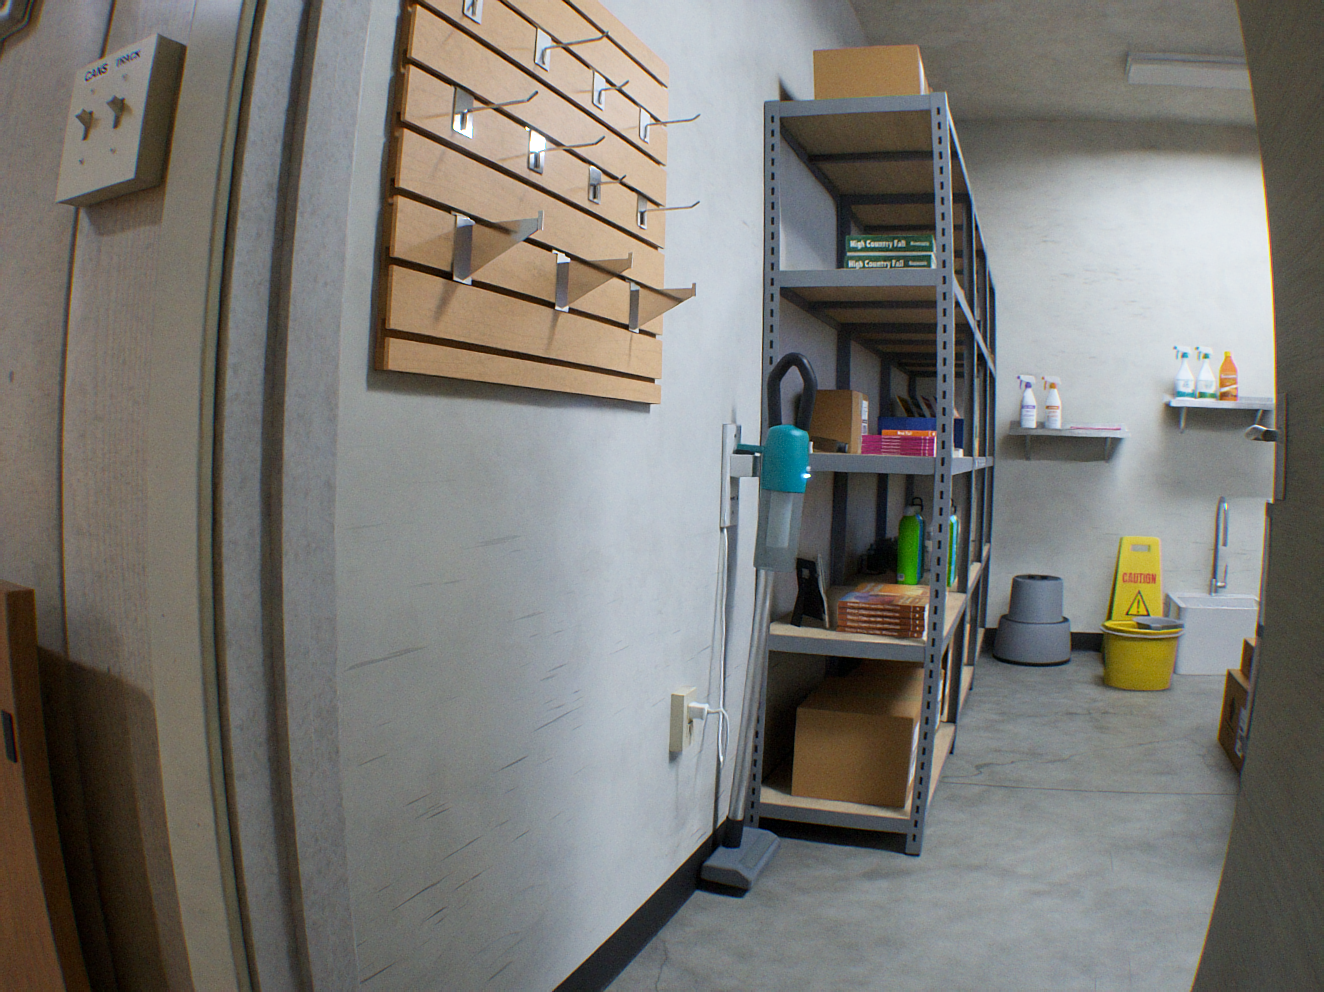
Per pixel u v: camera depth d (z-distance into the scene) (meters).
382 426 1.010
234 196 0.598
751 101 2.220
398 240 0.987
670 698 1.829
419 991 1.056
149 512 0.609
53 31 0.720
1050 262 4.583
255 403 0.626
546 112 1.267
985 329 3.839
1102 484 4.488
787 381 2.558
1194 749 2.799
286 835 0.646
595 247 1.425
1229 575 4.205
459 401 1.145
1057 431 4.362
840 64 2.332
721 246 2.027
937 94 2.142
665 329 1.745
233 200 0.598
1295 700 0.956
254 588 0.628
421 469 1.078
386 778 1.017
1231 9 2.912
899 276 2.192
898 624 2.275
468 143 1.098
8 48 0.759
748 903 1.937
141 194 0.643
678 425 1.820
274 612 0.643
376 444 1.001
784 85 2.509
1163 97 3.957
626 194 1.521
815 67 2.356
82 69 0.647
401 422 1.041
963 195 2.989
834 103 2.246
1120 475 4.450
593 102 1.392
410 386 1.053
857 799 2.293
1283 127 1.018
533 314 1.262
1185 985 1.384
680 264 1.806
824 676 3.165
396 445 1.034
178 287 0.597
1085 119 4.451
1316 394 0.954
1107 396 4.476
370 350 0.985
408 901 1.046
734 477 2.106
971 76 4.104
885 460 2.209
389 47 0.972
